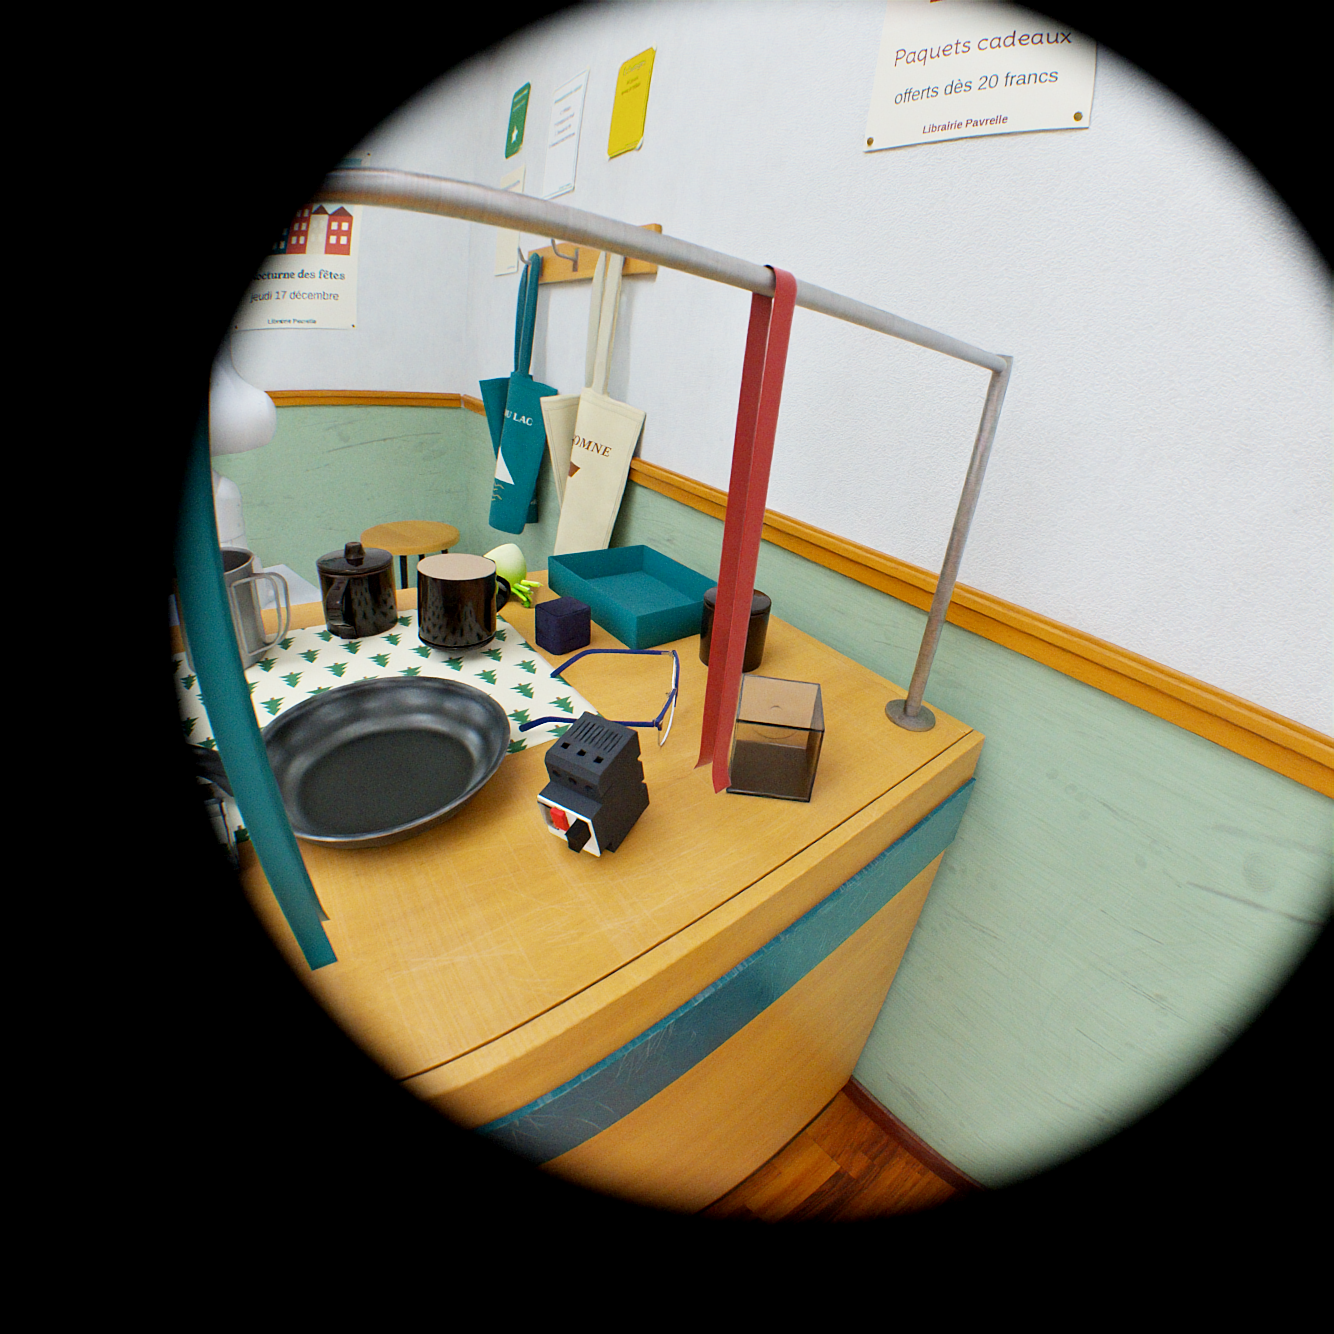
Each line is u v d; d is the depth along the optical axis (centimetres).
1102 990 59.8
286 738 39.3
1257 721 44.6
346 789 38.7
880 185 65.0
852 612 79.1
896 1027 85.5
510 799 42.4
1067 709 59.4
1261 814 46.6
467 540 215.0
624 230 21.9
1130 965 57.1
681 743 52.9
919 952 79.7
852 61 63.9
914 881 64.5
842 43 64.3
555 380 137.1
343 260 150.1
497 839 38.5
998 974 70.2
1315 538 41.3
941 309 62.5
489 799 41.9
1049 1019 65.3
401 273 164.8
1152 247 46.2
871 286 68.6
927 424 66.3
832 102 67.4
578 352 126.2
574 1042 28.2
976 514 63.7
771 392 30.6
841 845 44.1
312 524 172.5
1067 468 55.7
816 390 77.7
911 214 62.9
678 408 101.4
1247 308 41.8
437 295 175.5
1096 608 55.8
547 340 137.7
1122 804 56.3
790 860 41.7
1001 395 50.4
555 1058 27.5
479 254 169.0
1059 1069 64.7
